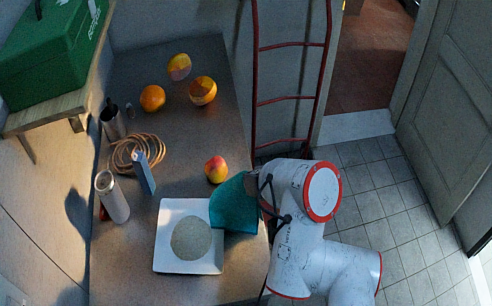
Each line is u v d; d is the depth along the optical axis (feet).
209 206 2.770
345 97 8.007
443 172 5.526
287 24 4.639
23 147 1.739
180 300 2.435
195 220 2.569
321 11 4.523
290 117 6.238
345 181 6.565
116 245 2.698
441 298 4.920
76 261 2.423
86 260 2.654
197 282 2.521
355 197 6.339
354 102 7.905
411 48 6.168
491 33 3.287
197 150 3.268
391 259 5.526
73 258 2.371
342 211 6.175
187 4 4.092
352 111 7.718
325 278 1.396
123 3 3.818
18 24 1.486
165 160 3.209
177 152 3.261
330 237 5.879
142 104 3.523
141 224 2.816
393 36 9.980
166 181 3.069
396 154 6.939
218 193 2.631
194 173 3.113
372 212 6.125
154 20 4.158
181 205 2.870
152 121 3.519
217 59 4.108
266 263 2.599
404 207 6.141
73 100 1.527
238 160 3.185
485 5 3.217
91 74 1.652
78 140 2.837
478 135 4.232
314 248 1.442
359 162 6.831
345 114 7.655
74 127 2.686
